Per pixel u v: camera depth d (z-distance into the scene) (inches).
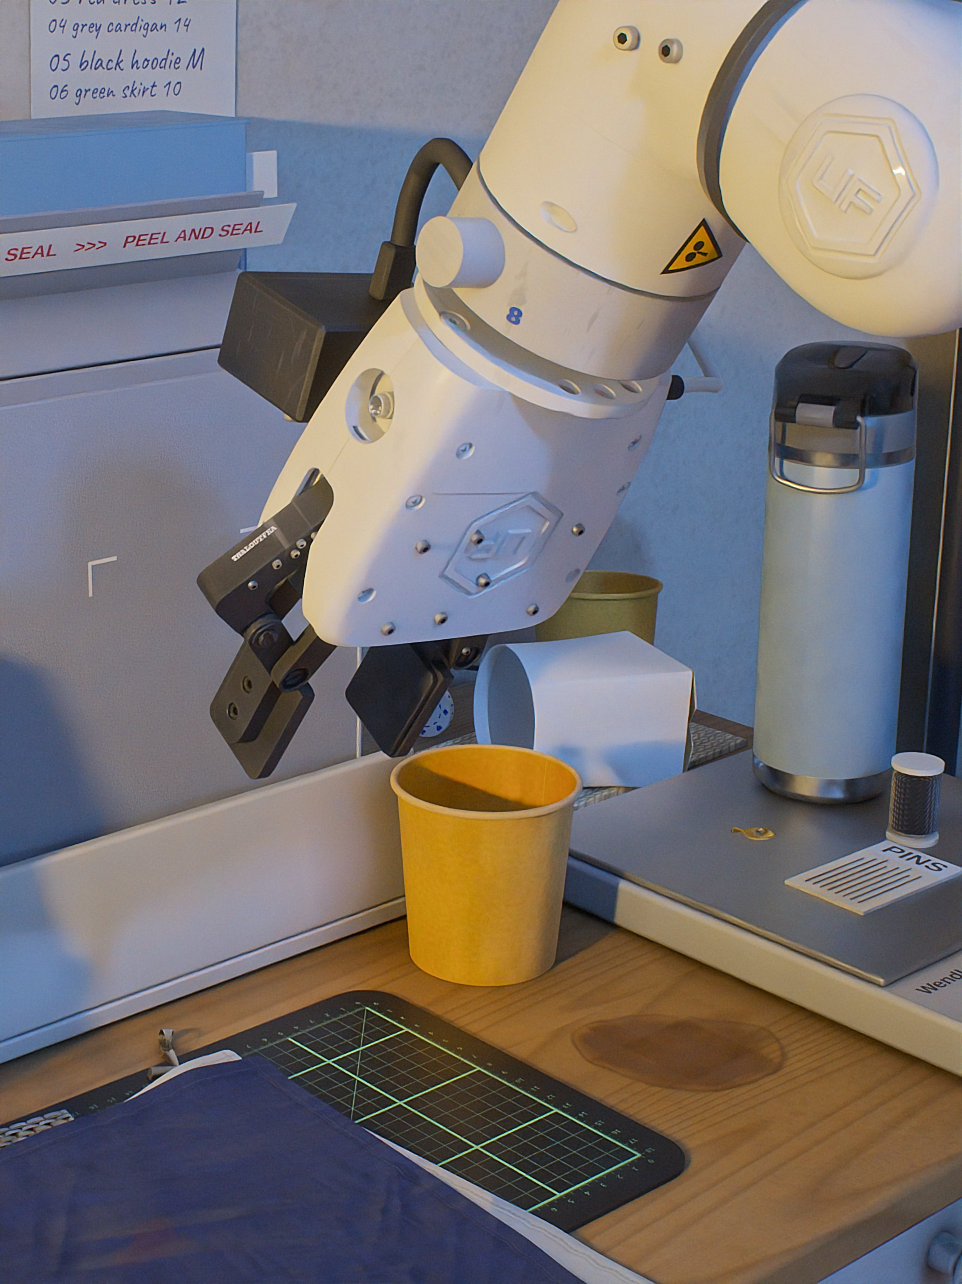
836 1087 40.91
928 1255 40.59
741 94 20.77
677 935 45.81
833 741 49.48
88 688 42.03
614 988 44.75
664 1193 37.54
